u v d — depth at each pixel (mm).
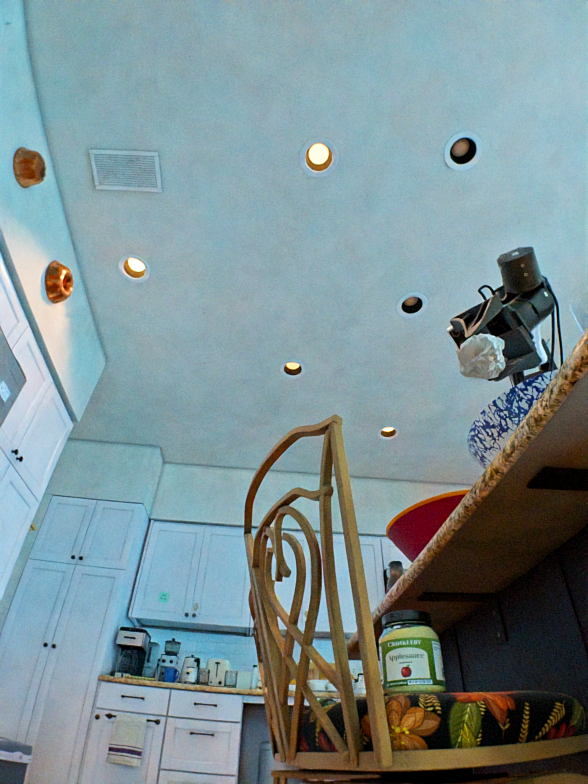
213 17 1554
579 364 442
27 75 1650
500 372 590
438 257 2344
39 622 2734
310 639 570
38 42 1585
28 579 2913
